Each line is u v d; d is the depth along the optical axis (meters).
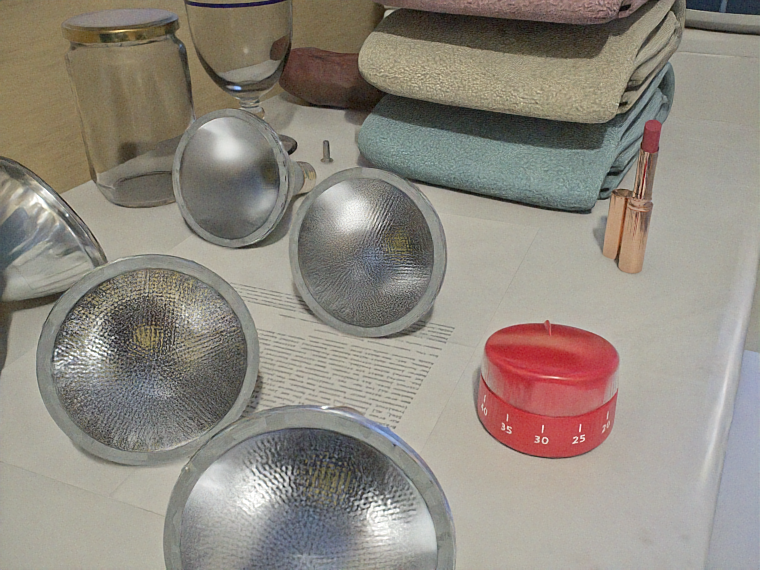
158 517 0.324
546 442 0.343
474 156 0.605
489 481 0.338
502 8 0.528
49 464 0.353
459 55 0.581
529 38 0.570
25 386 0.406
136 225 0.581
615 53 0.542
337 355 0.425
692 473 0.341
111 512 0.327
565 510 0.323
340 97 0.806
